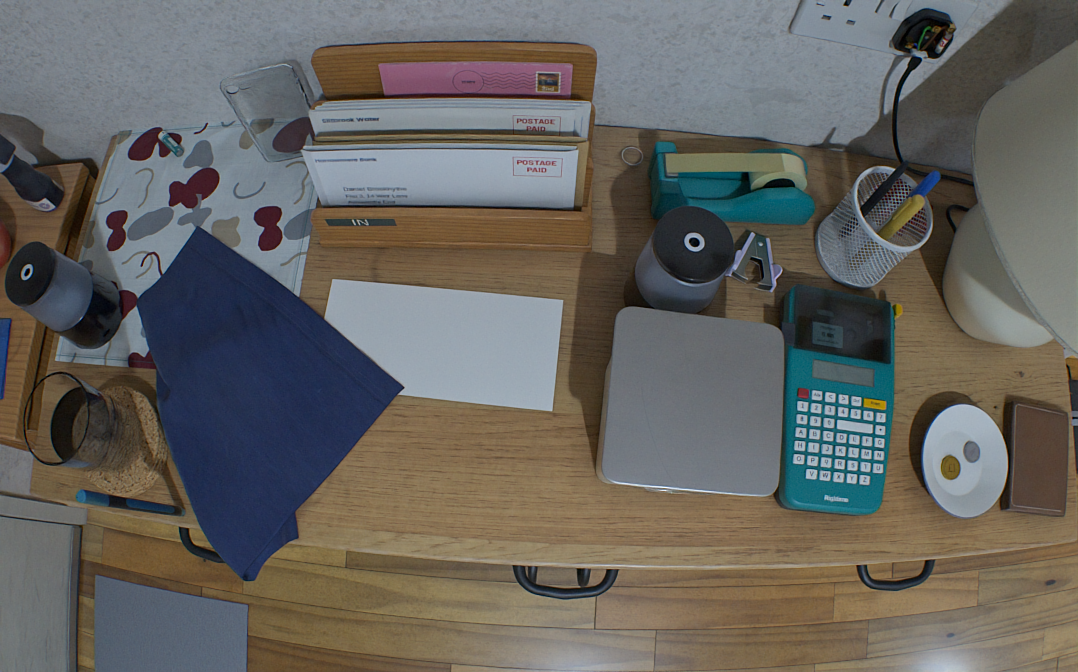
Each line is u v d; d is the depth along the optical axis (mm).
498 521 545
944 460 544
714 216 484
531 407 570
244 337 576
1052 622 1269
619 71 573
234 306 593
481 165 521
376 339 587
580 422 568
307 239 616
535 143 507
